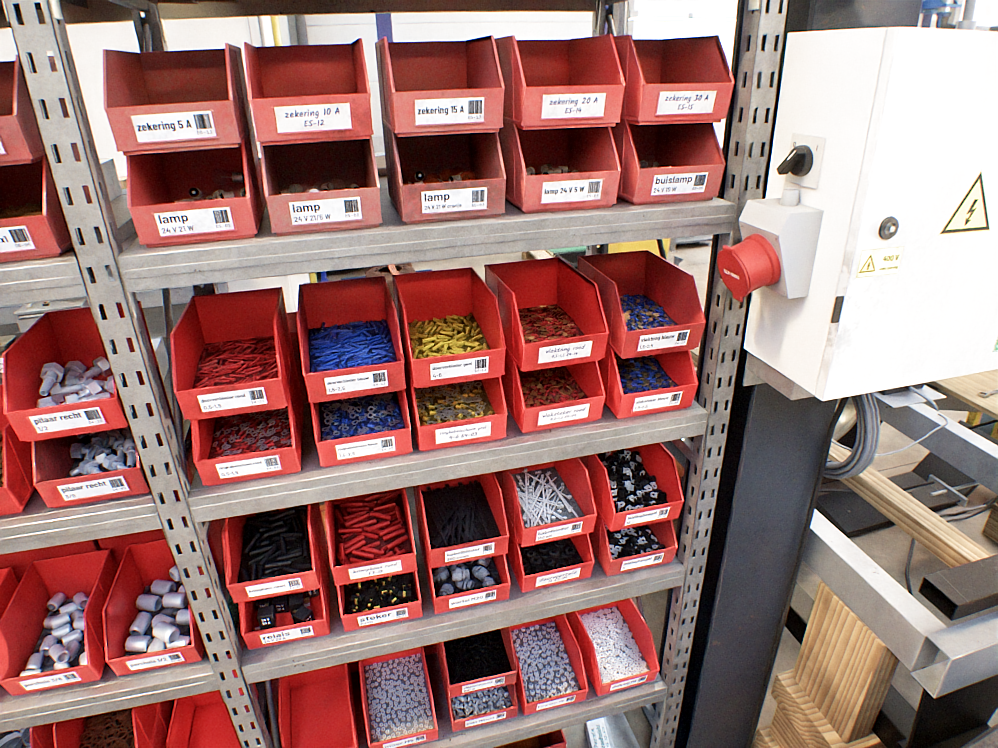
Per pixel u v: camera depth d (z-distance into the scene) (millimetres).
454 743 1380
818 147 862
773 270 908
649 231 974
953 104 776
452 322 1174
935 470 2881
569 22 7439
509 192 1006
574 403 1094
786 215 867
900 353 935
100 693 1072
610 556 1275
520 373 1240
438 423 1033
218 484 990
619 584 1294
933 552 1347
